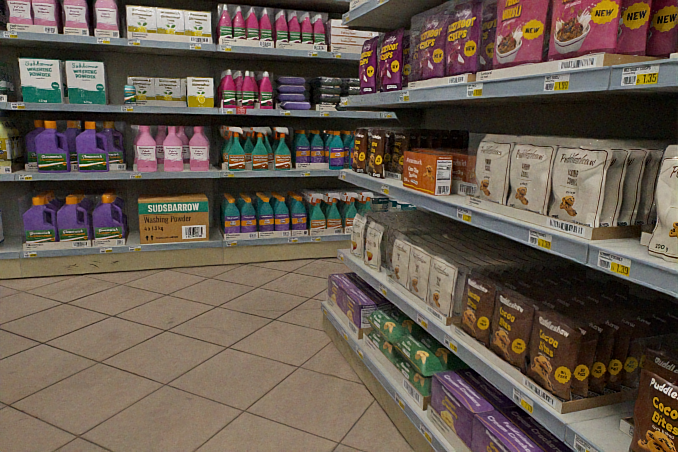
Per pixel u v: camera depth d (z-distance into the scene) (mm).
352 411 1593
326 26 3247
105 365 1855
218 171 3094
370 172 1841
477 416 1123
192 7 3196
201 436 1452
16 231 3140
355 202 3598
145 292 2638
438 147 1761
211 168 3176
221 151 3314
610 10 843
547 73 928
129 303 2478
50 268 2847
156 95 3111
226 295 2618
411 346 1457
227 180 3480
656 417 780
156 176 2983
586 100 1177
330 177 3707
